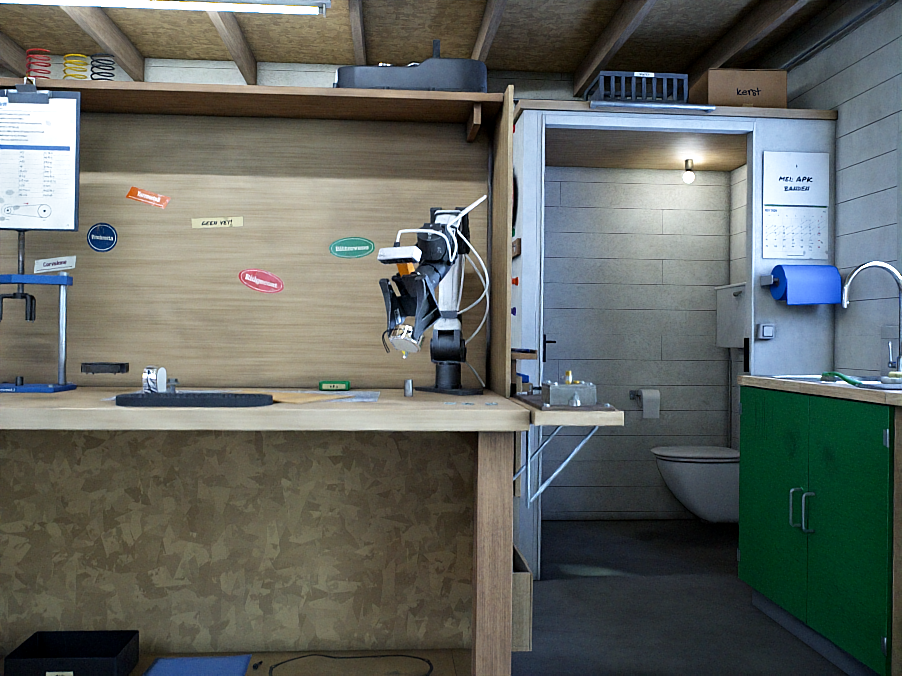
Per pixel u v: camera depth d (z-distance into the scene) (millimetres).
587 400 1594
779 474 2916
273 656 2100
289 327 2144
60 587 2096
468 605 2176
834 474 2555
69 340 2101
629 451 4755
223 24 3684
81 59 4529
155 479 2115
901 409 2282
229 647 2127
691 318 4787
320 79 4629
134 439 2112
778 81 3743
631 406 4757
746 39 3850
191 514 2122
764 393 3041
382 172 2165
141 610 2111
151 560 2113
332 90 1947
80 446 2101
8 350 2089
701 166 4676
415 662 2072
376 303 2161
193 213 2126
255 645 2133
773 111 3625
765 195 3632
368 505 2157
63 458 2098
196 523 2123
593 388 1595
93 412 1493
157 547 2115
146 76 4556
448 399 1804
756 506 3095
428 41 4260
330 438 2150
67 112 1884
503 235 1966
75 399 1684
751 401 3150
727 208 4808
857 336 3480
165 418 1503
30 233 2095
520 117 3648
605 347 4747
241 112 2099
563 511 4723
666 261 4777
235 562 2130
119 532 2108
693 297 4789
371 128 2163
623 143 4152
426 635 2167
